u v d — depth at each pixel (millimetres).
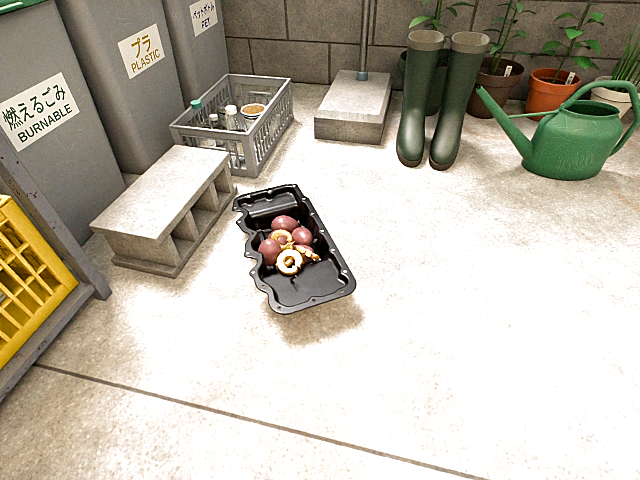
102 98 1074
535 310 859
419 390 731
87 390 744
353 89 1493
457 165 1293
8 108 770
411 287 914
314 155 1357
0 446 673
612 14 1365
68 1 883
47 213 713
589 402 708
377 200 1162
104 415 708
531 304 871
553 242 1016
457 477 625
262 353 795
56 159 905
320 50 1702
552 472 627
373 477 627
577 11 1382
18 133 801
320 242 948
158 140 1283
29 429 693
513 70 1491
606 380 738
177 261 940
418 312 862
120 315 871
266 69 1826
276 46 1736
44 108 848
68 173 946
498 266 958
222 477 631
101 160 1047
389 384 741
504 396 720
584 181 1212
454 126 1269
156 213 904
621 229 1047
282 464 643
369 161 1322
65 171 936
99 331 841
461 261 972
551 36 1455
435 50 1157
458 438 668
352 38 1633
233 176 1271
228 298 901
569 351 784
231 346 808
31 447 671
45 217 710
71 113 921
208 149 1115
